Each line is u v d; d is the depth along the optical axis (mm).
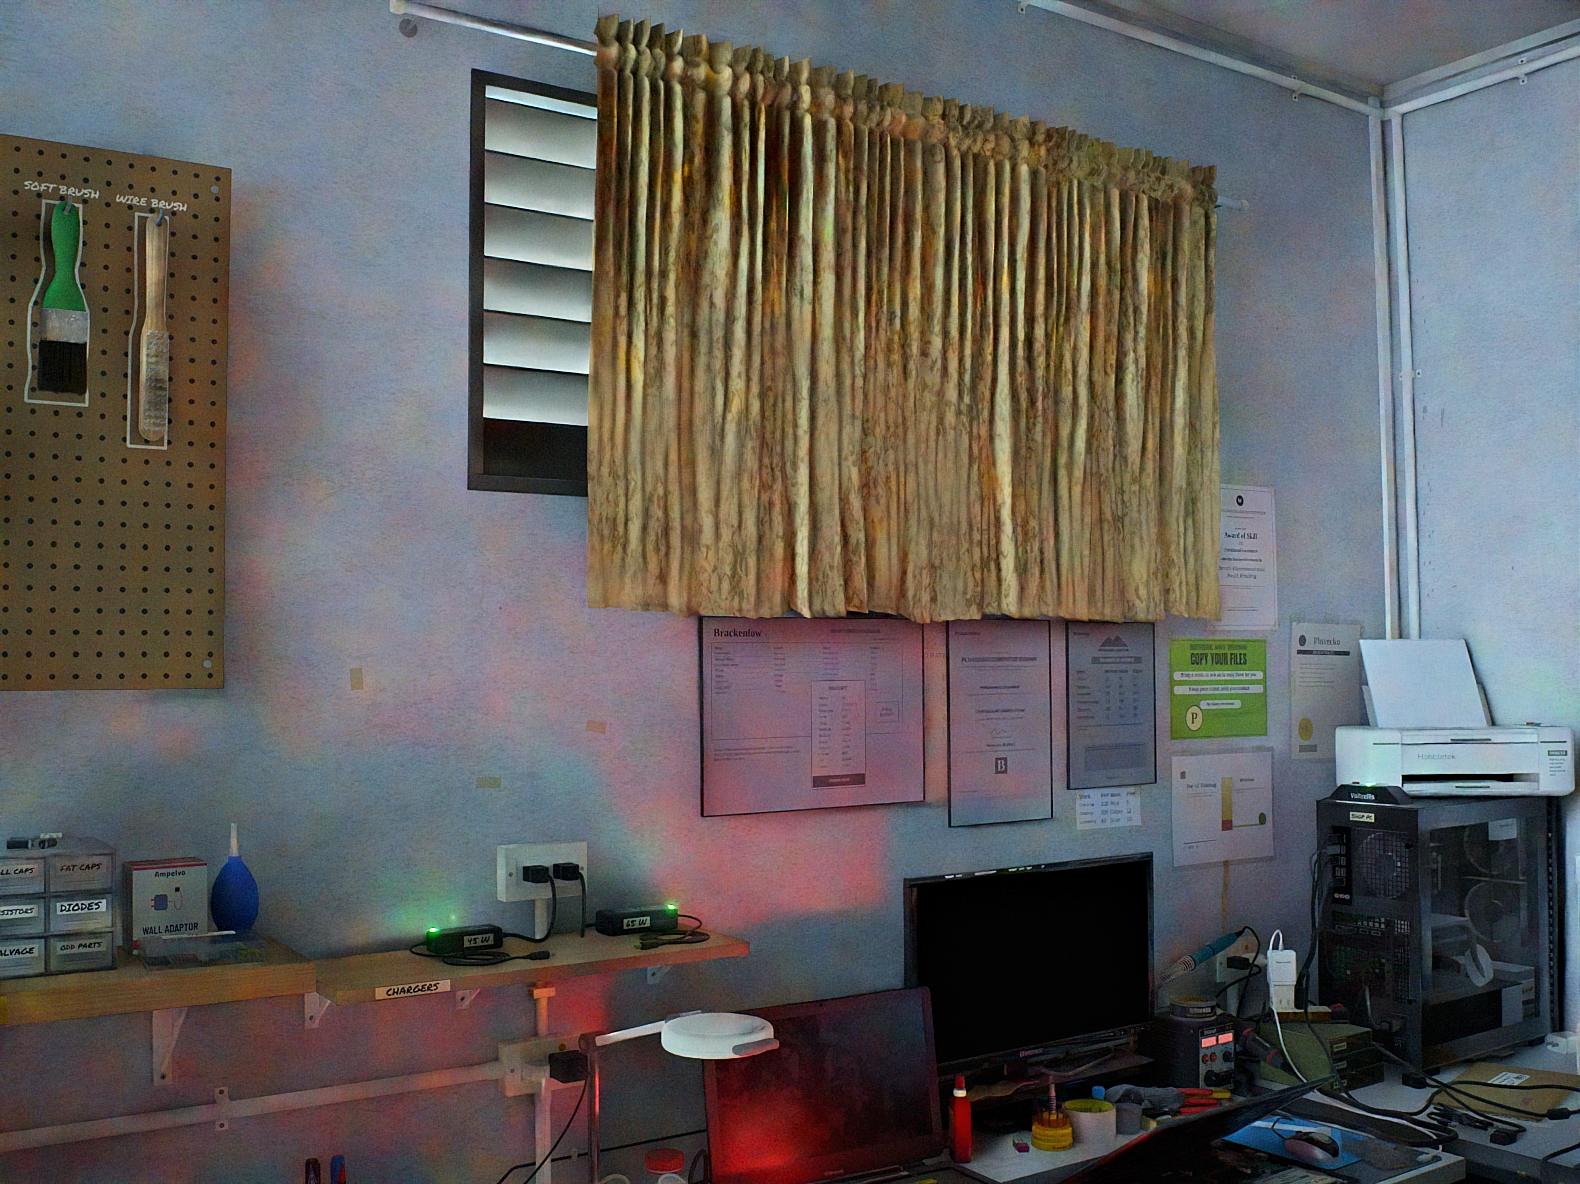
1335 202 3106
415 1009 1964
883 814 2396
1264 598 2924
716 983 2216
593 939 2031
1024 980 2413
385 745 1958
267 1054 1857
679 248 2157
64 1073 1727
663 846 2177
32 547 1715
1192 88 2875
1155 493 2689
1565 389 2868
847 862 2354
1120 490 2649
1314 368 3041
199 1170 1805
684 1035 1751
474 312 2047
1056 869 2458
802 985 2299
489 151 2098
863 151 2328
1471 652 3026
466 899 2010
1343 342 3098
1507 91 2970
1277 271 2990
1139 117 2789
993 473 2497
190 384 1821
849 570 2312
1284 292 2999
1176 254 2740
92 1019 1747
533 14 2115
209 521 1827
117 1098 1758
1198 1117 1945
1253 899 2874
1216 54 2886
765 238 2251
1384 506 3144
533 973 1837
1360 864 2686
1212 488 2776
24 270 1721
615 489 2100
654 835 2170
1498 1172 2185
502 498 2062
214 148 1865
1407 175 3161
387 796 1956
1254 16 2843
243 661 1862
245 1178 1835
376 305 1974
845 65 2416
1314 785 2988
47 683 1719
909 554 2385
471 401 2039
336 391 1941
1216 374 2875
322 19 1947
